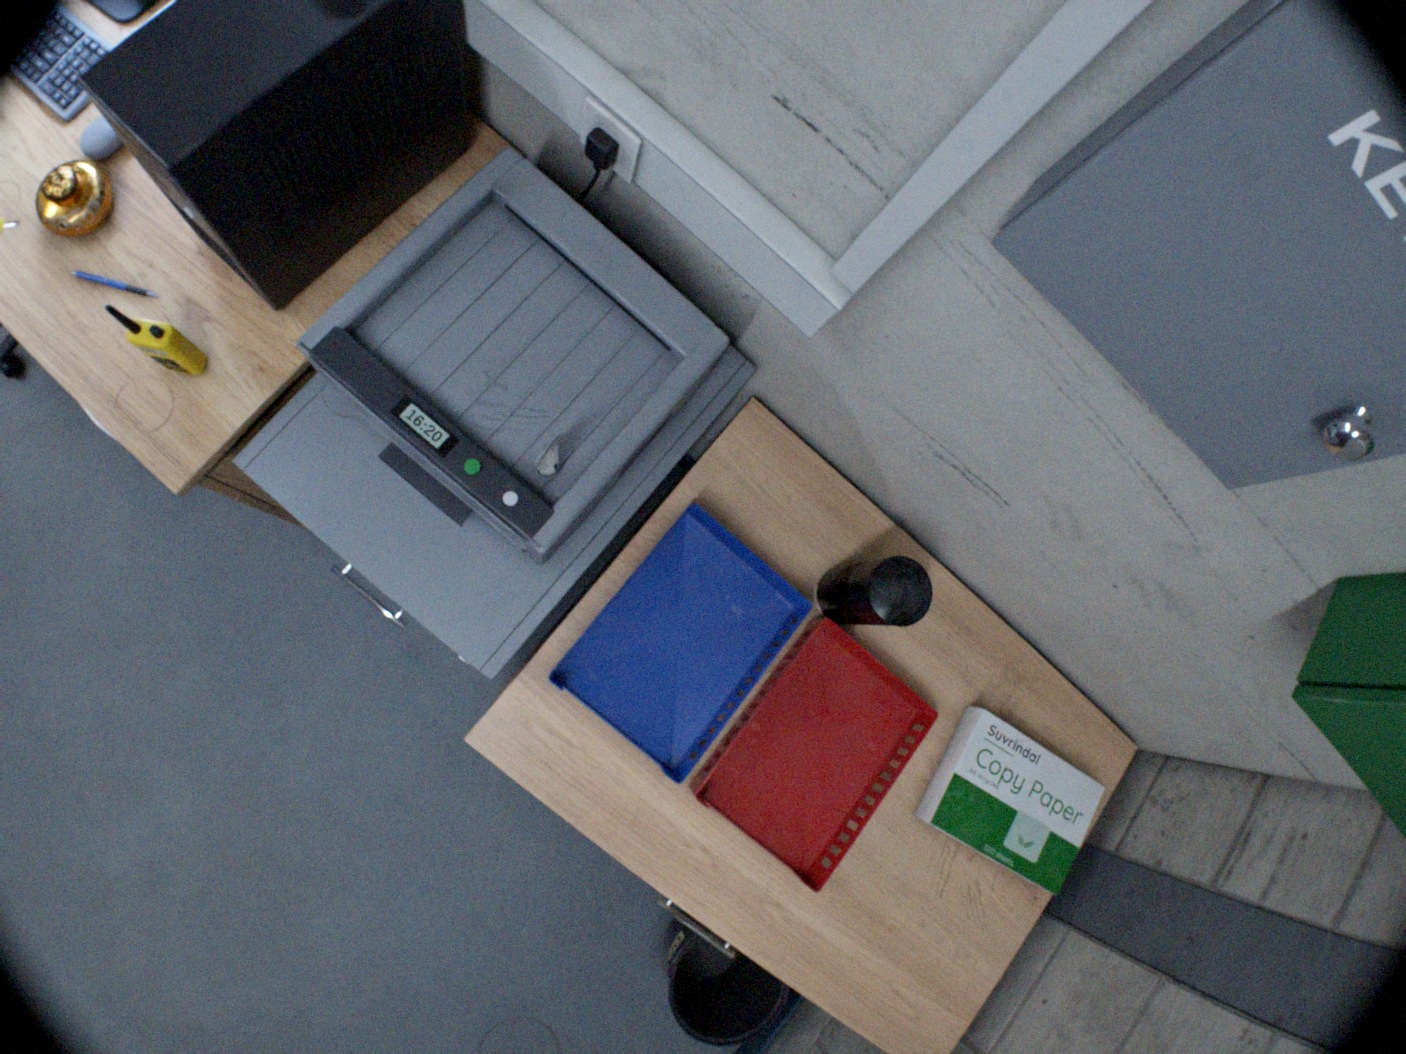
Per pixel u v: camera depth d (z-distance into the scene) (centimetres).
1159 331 50.7
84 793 142.1
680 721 112.4
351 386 78.2
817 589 119.8
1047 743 127.2
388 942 153.3
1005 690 126.4
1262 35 31.0
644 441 86.8
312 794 153.8
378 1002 151.0
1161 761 129.8
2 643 141.4
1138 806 127.3
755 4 61.0
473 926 158.0
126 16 93.7
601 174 100.3
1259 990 85.2
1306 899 88.6
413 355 83.1
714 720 112.1
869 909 116.0
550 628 170.2
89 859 140.5
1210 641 92.1
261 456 95.2
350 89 73.9
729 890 111.3
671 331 87.7
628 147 81.8
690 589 115.3
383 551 97.5
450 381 83.7
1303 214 36.9
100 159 92.2
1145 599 95.3
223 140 64.5
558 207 86.3
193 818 147.2
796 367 108.3
